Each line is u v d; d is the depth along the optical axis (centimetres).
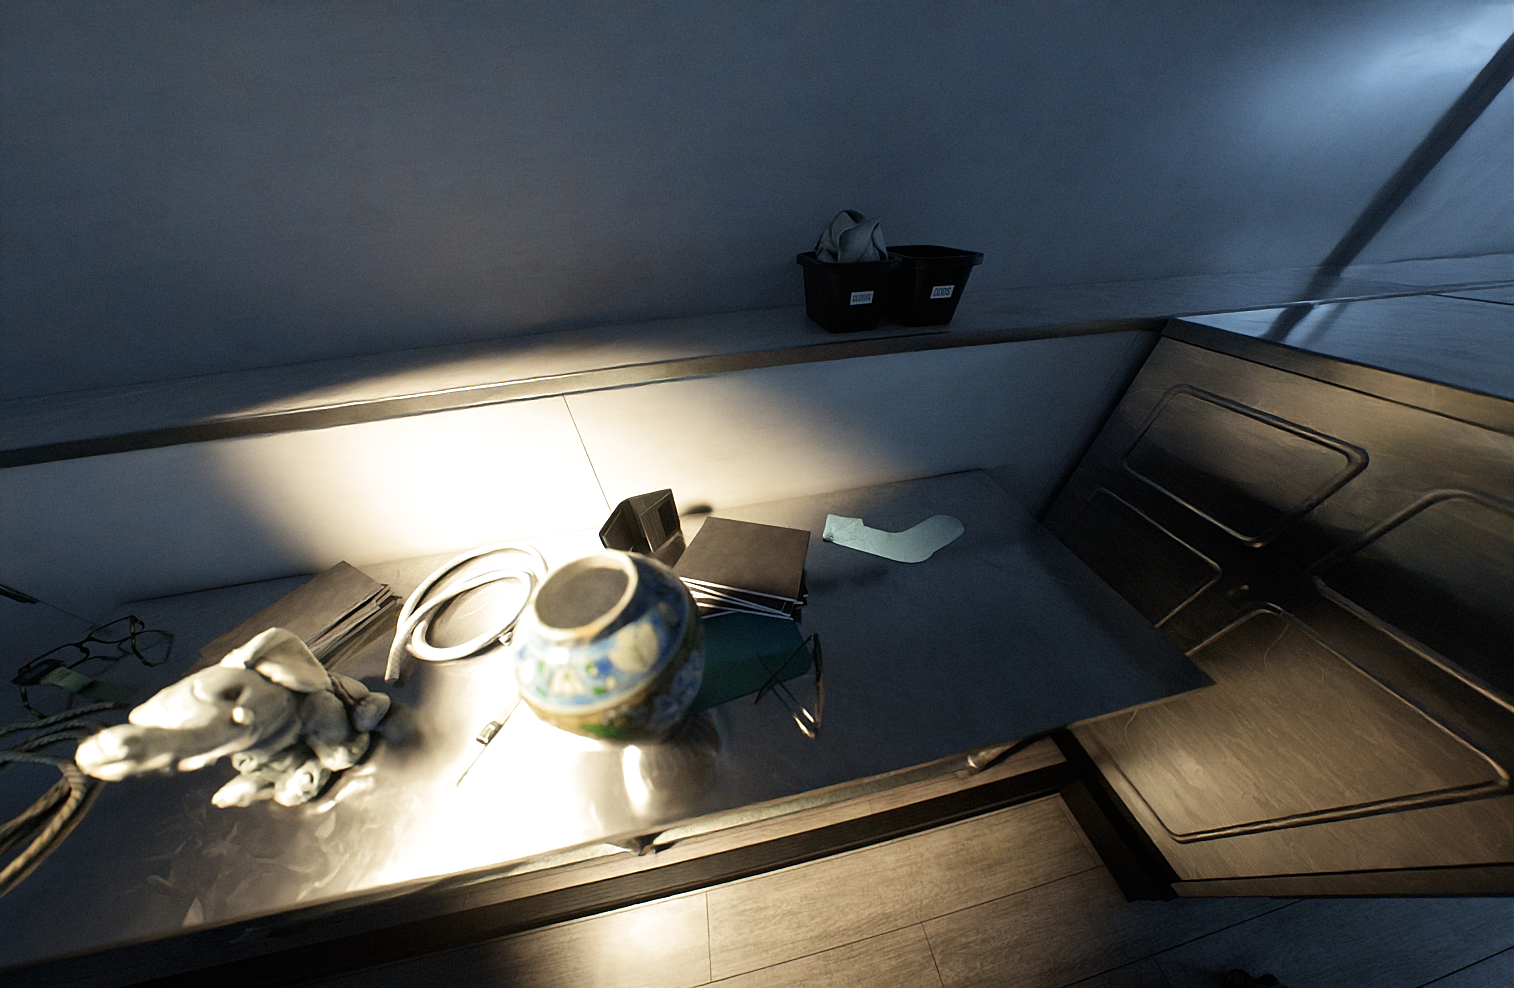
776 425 78.2
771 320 83.8
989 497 88.5
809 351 68.1
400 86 59.3
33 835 45.4
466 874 88.8
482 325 84.6
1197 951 92.4
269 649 45.3
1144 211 93.9
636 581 36.1
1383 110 87.3
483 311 82.9
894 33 65.7
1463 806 49.5
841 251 65.6
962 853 110.0
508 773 49.3
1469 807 49.0
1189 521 76.7
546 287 82.2
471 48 58.2
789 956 96.2
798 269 89.4
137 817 46.6
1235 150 87.9
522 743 52.1
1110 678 54.8
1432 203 102.5
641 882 98.2
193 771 50.6
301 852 43.4
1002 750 90.1
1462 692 48.5
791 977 93.4
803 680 57.4
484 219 72.5
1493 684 46.3
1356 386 53.4
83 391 75.9
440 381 65.0
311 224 67.9
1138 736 93.5
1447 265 107.4
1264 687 68.5
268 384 70.6
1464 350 54.9
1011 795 108.6
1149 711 90.0
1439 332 61.7
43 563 67.2
